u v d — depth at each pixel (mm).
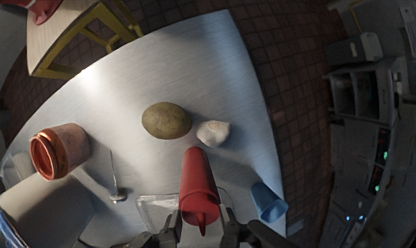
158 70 290
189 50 289
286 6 1122
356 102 841
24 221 80
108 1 990
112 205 327
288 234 1579
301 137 1329
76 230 213
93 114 291
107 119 295
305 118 1302
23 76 955
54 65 319
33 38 204
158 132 241
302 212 1520
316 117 1314
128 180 319
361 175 820
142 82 291
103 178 314
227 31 288
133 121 301
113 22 342
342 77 1012
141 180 321
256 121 321
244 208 354
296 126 1304
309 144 1351
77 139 257
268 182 347
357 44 721
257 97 313
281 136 1303
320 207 1564
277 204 284
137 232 346
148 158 314
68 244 162
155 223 342
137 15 1052
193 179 183
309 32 1178
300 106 1279
